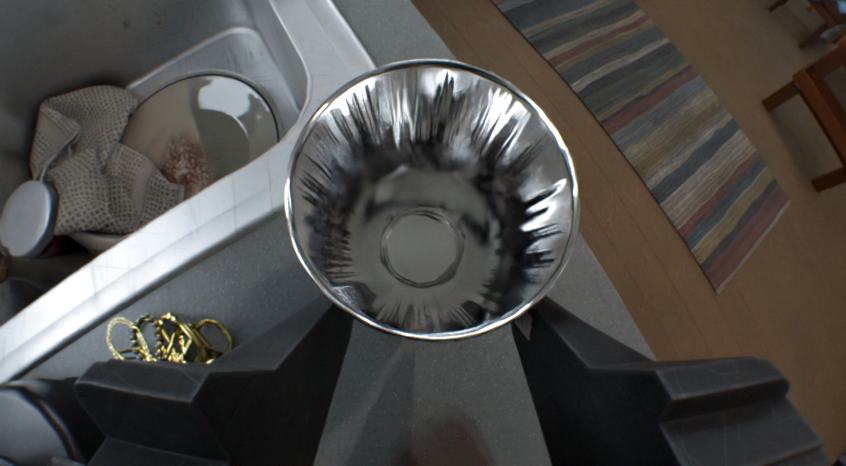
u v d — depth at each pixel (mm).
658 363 62
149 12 347
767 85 1470
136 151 367
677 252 1185
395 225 183
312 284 179
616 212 1202
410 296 131
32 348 150
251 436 60
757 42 1552
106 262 169
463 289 131
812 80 1141
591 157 1247
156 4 344
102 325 163
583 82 1324
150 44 382
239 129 398
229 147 392
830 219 1307
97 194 312
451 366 175
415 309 109
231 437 53
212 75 396
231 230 179
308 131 93
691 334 1114
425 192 166
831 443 1034
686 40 1470
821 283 1215
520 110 104
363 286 108
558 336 83
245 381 59
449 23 1350
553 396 86
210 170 383
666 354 1091
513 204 126
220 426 51
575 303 187
